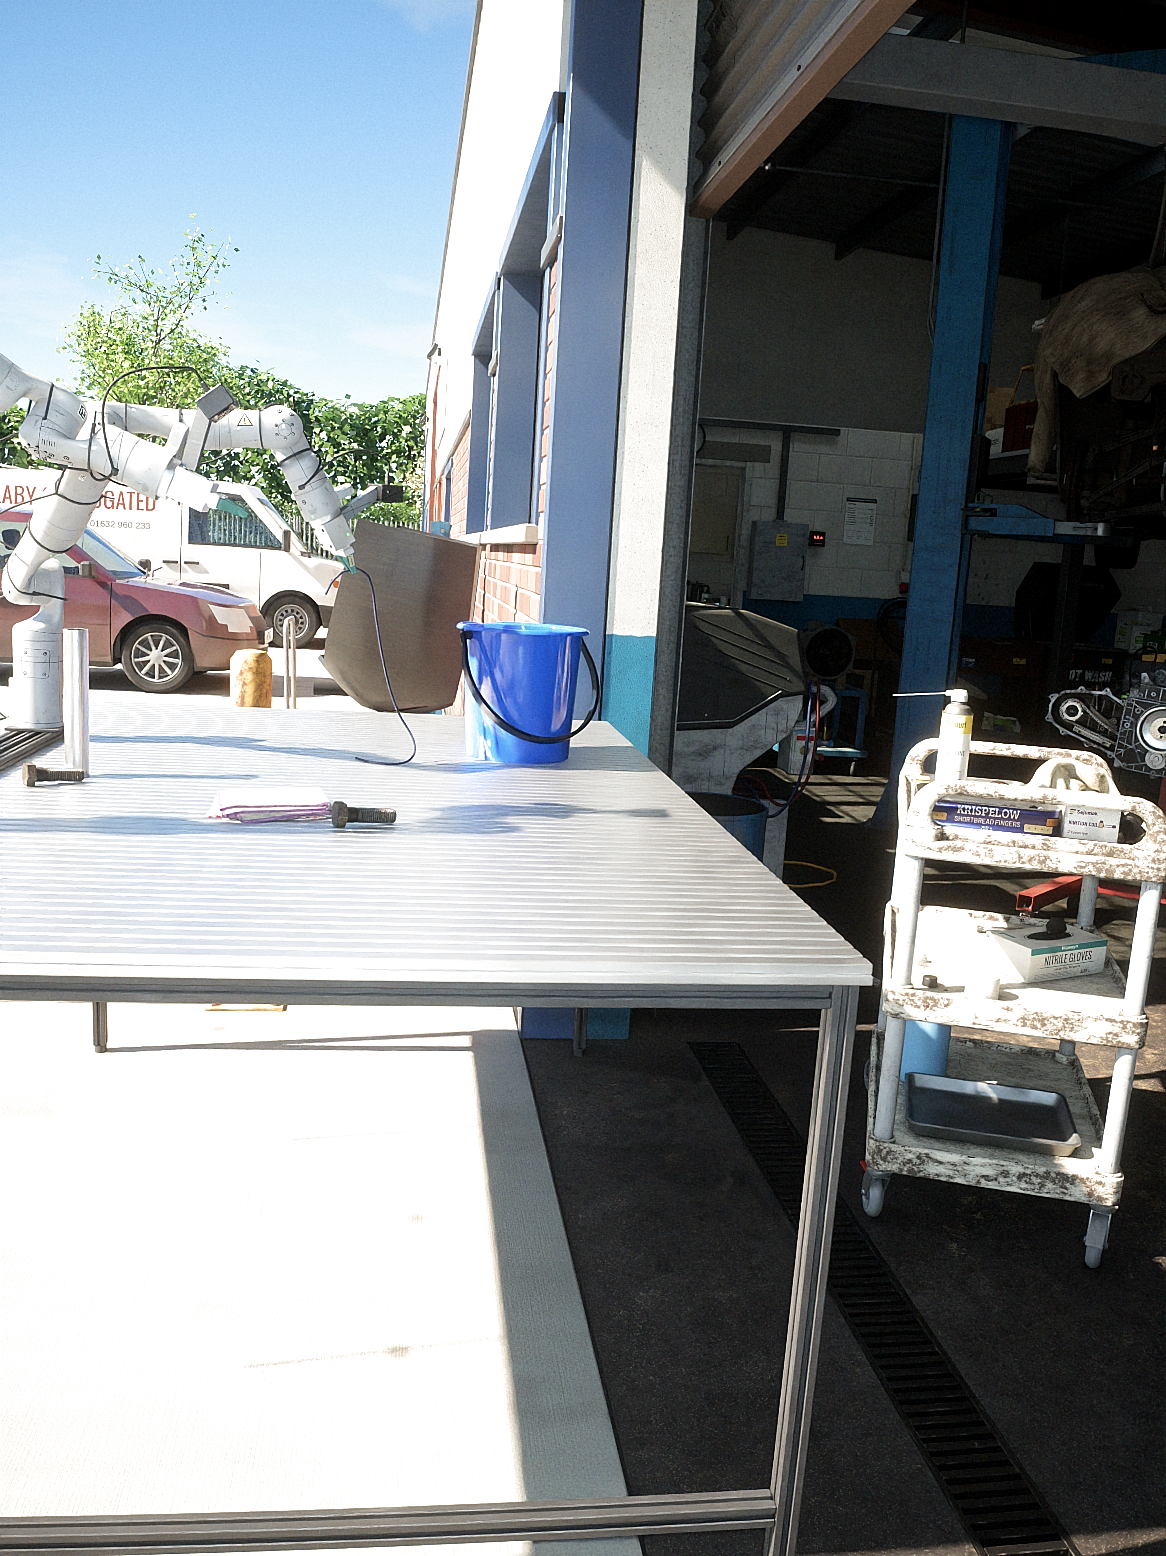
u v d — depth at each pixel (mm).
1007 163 5963
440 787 2164
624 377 3098
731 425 9644
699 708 4287
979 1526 1711
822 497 9906
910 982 2422
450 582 3981
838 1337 2128
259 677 3357
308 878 1537
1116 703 4585
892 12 1927
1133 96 3081
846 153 9847
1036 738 9734
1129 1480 1804
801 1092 3138
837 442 9840
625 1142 2814
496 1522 1399
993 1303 2251
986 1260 2396
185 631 10208
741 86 2847
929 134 9196
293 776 2186
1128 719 4501
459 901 1473
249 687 3351
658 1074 3201
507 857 1697
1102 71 3059
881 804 6473
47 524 2189
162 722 2719
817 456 9838
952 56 3003
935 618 6191
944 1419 1927
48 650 2368
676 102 2992
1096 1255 2342
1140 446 5402
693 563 12783
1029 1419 1934
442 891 1510
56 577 2356
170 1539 1350
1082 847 2300
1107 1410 1962
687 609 4224
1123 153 8987
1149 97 3087
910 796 2751
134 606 10007
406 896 1479
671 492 3376
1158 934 4755
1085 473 5123
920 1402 1978
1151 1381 2040
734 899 1551
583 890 1554
